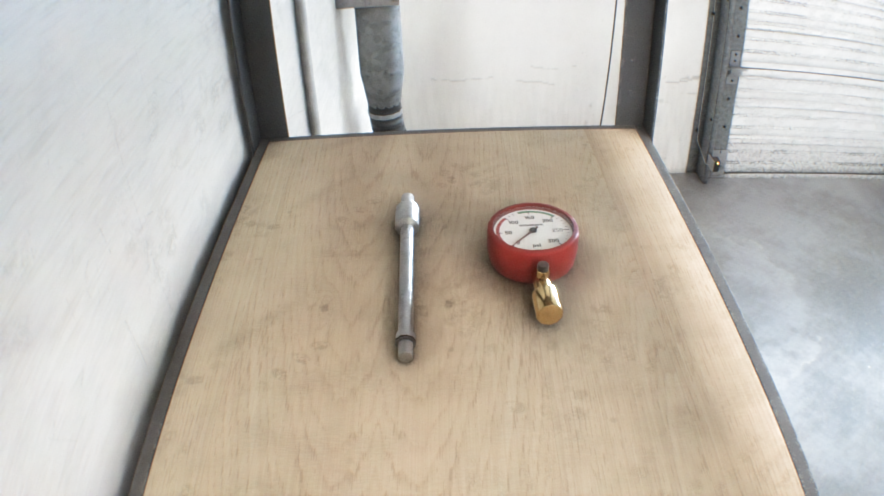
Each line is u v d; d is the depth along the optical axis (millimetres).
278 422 442
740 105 3095
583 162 713
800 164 3320
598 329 510
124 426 420
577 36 2914
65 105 353
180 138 554
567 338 503
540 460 415
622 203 648
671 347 491
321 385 470
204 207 616
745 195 3183
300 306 538
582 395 458
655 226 617
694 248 588
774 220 3007
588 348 494
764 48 2927
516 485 401
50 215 340
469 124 3165
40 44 313
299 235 617
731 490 386
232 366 484
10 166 293
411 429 438
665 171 699
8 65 280
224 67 672
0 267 283
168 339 516
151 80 487
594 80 3045
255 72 731
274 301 543
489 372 478
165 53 512
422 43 2915
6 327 286
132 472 422
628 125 785
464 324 518
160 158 510
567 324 515
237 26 678
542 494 394
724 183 3273
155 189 501
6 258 290
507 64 2989
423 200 659
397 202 657
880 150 3264
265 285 560
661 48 695
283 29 933
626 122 786
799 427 2035
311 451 423
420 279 562
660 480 398
